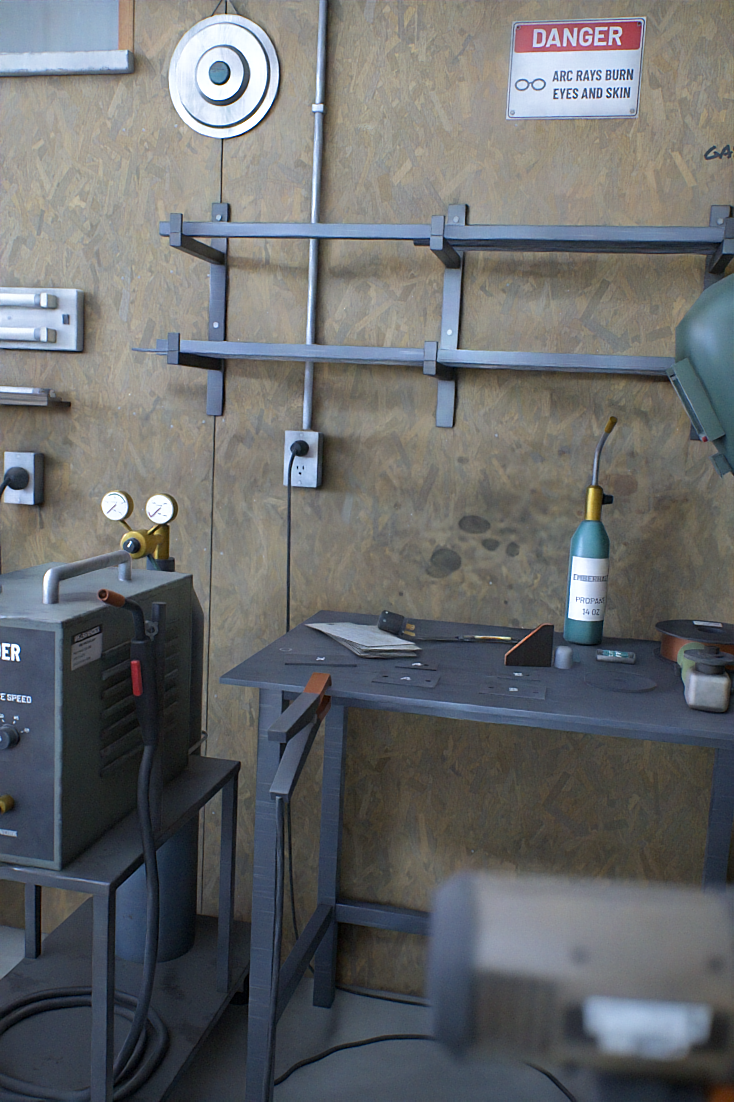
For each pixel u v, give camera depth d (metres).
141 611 1.451
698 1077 0.334
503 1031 0.329
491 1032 0.337
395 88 2.004
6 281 2.240
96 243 2.182
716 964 0.328
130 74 2.118
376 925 2.139
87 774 1.472
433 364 1.828
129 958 2.038
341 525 2.143
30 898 2.012
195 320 2.156
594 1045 0.328
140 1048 1.739
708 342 1.478
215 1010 1.888
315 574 2.169
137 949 2.029
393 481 2.106
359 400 2.100
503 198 1.986
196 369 2.169
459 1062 0.339
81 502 2.268
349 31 2.009
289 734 1.348
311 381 2.101
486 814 2.154
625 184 1.933
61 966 2.009
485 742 2.134
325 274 2.082
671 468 1.981
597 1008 0.325
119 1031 1.810
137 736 1.631
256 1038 1.733
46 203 2.196
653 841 2.083
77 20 2.396
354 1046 2.052
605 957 0.331
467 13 1.956
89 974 1.986
